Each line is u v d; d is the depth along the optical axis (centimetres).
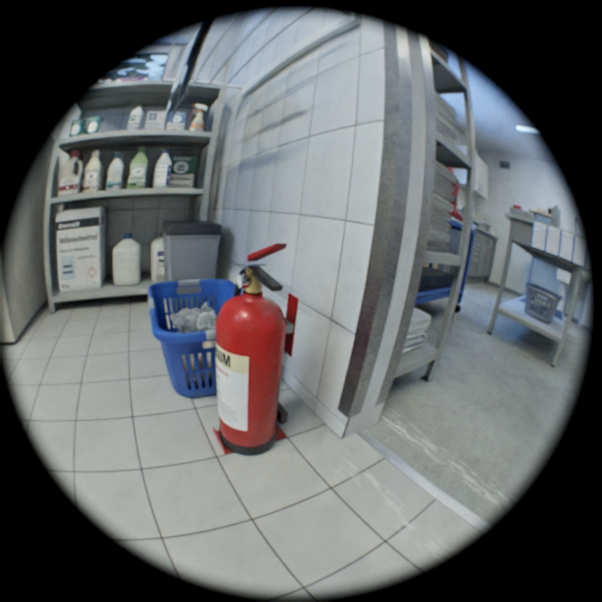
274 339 51.9
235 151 123.5
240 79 119.3
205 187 140.9
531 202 298.8
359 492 51.0
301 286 80.9
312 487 52.4
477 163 315.4
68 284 117.1
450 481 50.8
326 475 56.3
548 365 113.5
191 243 115.3
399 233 53.2
